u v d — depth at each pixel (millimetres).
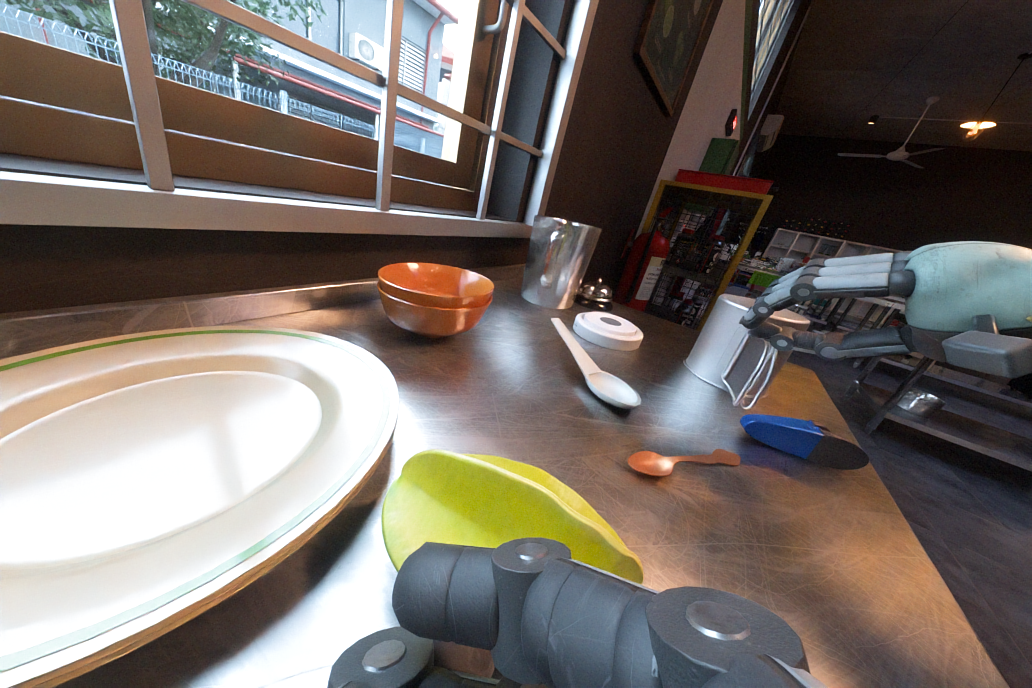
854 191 6714
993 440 1875
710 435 287
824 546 199
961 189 5961
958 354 170
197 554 116
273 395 213
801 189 7152
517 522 127
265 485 155
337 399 210
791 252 7456
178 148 297
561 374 336
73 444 156
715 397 357
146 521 132
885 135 6082
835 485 256
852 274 244
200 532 124
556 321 370
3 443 149
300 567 135
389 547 123
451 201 588
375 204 405
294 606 123
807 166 7023
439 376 287
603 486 208
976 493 1657
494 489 129
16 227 201
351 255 386
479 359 331
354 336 323
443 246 503
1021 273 184
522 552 62
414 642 68
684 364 429
